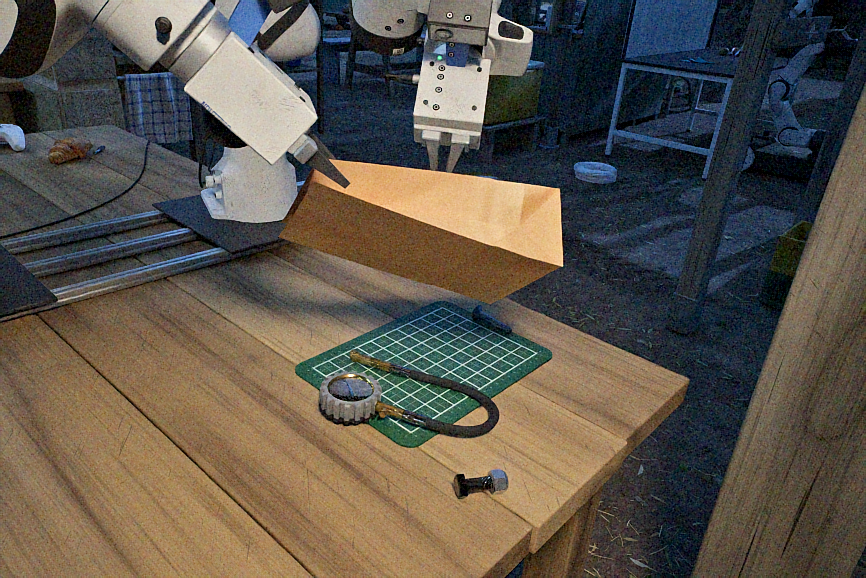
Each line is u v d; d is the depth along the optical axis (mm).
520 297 2860
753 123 2303
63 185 1412
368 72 6815
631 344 2556
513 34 771
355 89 7132
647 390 855
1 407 744
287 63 4971
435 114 737
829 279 793
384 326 954
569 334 974
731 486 964
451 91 748
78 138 1607
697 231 2491
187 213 1242
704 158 5314
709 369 2428
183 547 587
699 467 1938
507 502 659
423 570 580
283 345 896
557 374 875
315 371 839
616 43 5505
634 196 4290
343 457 703
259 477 669
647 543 1665
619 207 4067
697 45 5796
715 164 2374
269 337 912
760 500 940
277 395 794
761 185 4696
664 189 4468
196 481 659
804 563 924
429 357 886
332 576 569
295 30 1122
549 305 2809
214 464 682
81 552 577
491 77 4540
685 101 7739
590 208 4013
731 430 2109
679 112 7078
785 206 4285
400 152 4913
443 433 749
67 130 1809
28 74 514
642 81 6101
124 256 1112
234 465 683
